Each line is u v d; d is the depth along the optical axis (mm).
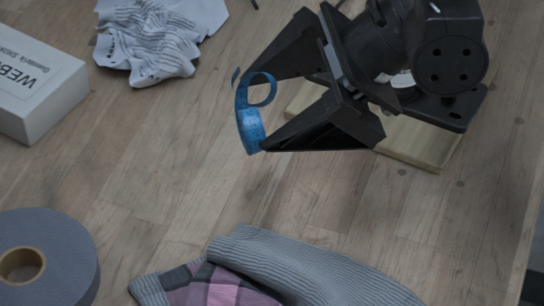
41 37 1198
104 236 1000
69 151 1076
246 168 1059
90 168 1060
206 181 1047
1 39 1127
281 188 1041
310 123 864
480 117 1107
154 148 1079
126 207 1025
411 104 1087
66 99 1100
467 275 967
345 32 878
